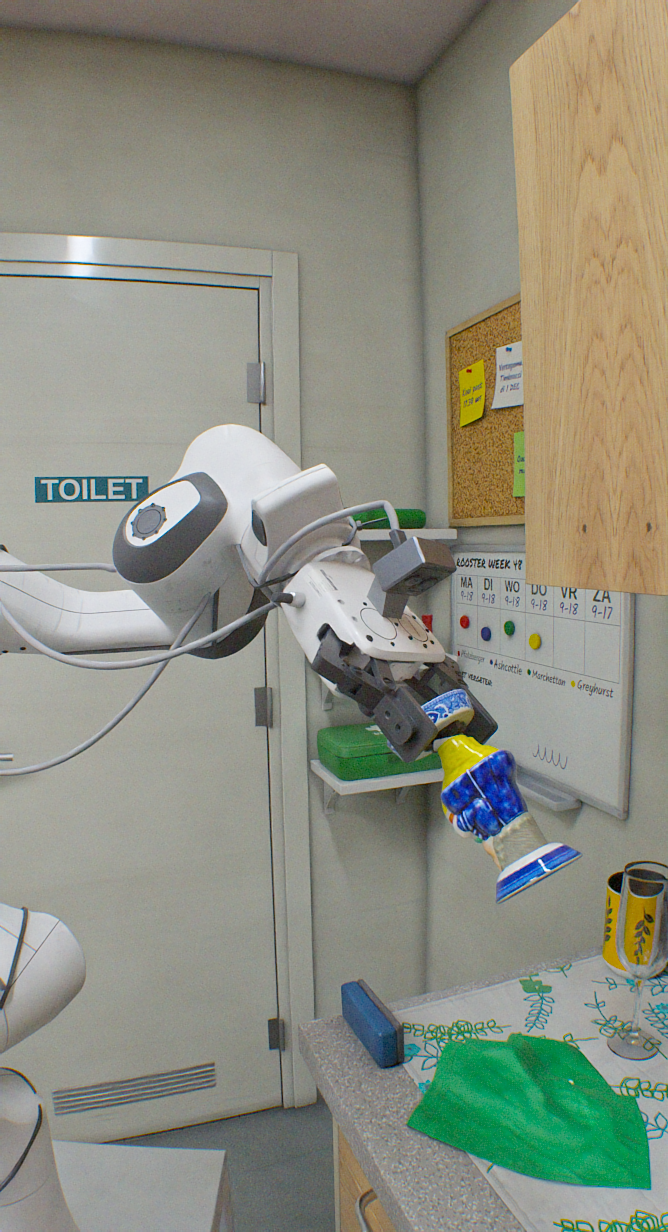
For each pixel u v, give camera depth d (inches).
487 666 62.88
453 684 21.93
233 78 63.05
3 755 59.04
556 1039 31.54
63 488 61.36
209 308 64.34
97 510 62.50
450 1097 28.06
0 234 57.26
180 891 67.37
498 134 56.50
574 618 51.65
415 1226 21.81
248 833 69.23
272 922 70.72
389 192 69.15
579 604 51.06
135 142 60.71
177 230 62.70
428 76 66.42
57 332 60.13
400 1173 24.23
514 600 58.63
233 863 68.94
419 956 76.62
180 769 66.60
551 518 33.53
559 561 33.15
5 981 24.42
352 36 60.80
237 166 63.97
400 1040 30.31
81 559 62.35
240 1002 70.19
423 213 69.60
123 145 60.38
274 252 65.34
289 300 66.18
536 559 34.80
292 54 63.40
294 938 71.02
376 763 64.58
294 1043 71.91
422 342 71.49
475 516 63.48
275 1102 72.33
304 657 69.26
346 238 68.05
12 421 59.52
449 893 71.53
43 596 28.21
